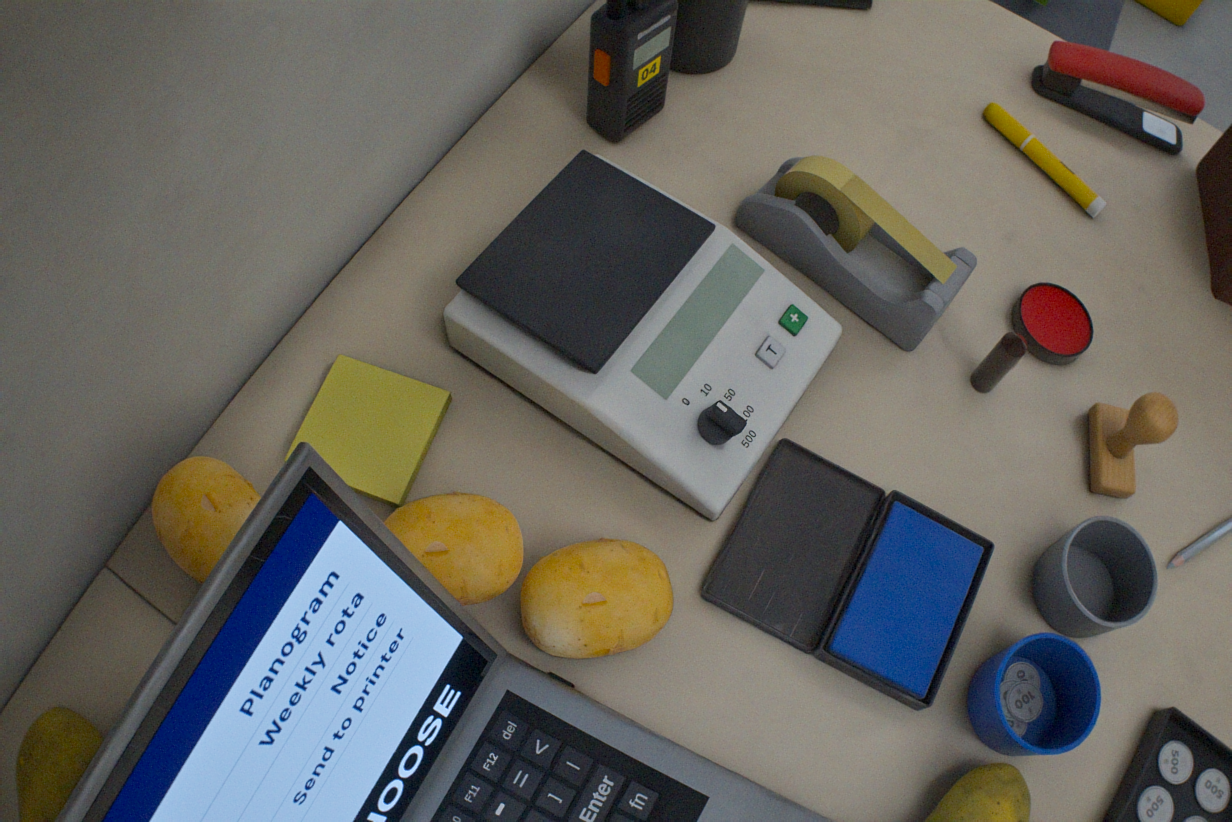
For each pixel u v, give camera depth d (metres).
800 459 0.534
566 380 0.496
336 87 0.471
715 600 0.491
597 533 0.513
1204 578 0.515
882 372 0.564
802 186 0.555
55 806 0.386
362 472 0.511
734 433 0.490
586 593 0.440
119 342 0.417
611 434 0.500
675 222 0.526
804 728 0.472
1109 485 0.521
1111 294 0.602
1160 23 1.850
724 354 0.521
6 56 0.274
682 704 0.476
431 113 0.578
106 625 0.475
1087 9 0.847
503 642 0.485
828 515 0.520
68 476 0.427
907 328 0.551
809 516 0.519
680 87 0.657
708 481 0.499
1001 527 0.525
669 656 0.486
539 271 0.507
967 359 0.572
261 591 0.282
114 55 0.320
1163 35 1.831
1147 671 0.489
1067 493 0.536
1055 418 0.557
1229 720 0.476
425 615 0.379
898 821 0.452
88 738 0.416
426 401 0.531
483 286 0.502
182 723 0.264
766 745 0.468
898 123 0.655
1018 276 0.602
